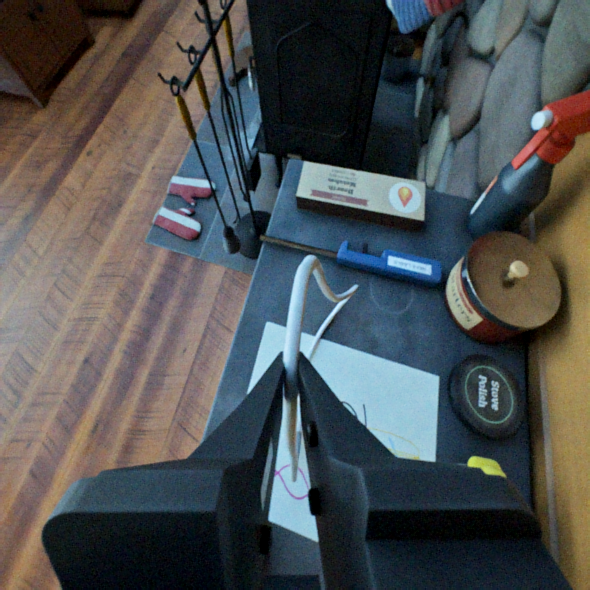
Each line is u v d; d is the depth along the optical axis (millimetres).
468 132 776
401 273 460
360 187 510
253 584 74
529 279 384
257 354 443
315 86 1007
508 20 617
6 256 1401
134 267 1347
